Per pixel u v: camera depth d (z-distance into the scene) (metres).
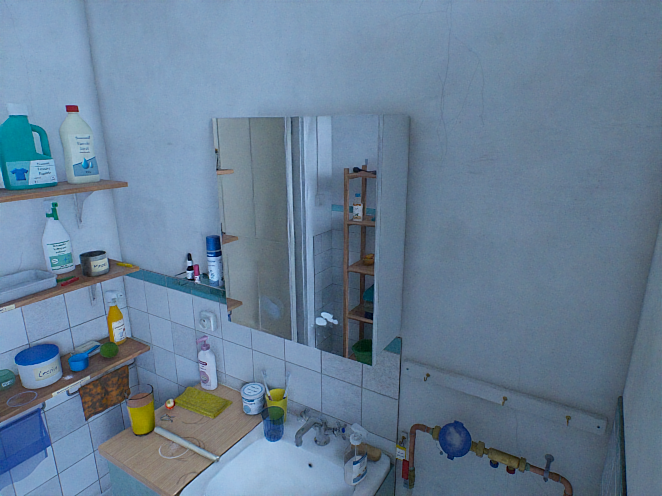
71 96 1.613
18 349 1.576
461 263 1.069
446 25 0.957
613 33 0.806
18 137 1.367
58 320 1.683
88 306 1.777
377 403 1.306
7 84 1.438
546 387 1.030
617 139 0.842
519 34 0.887
